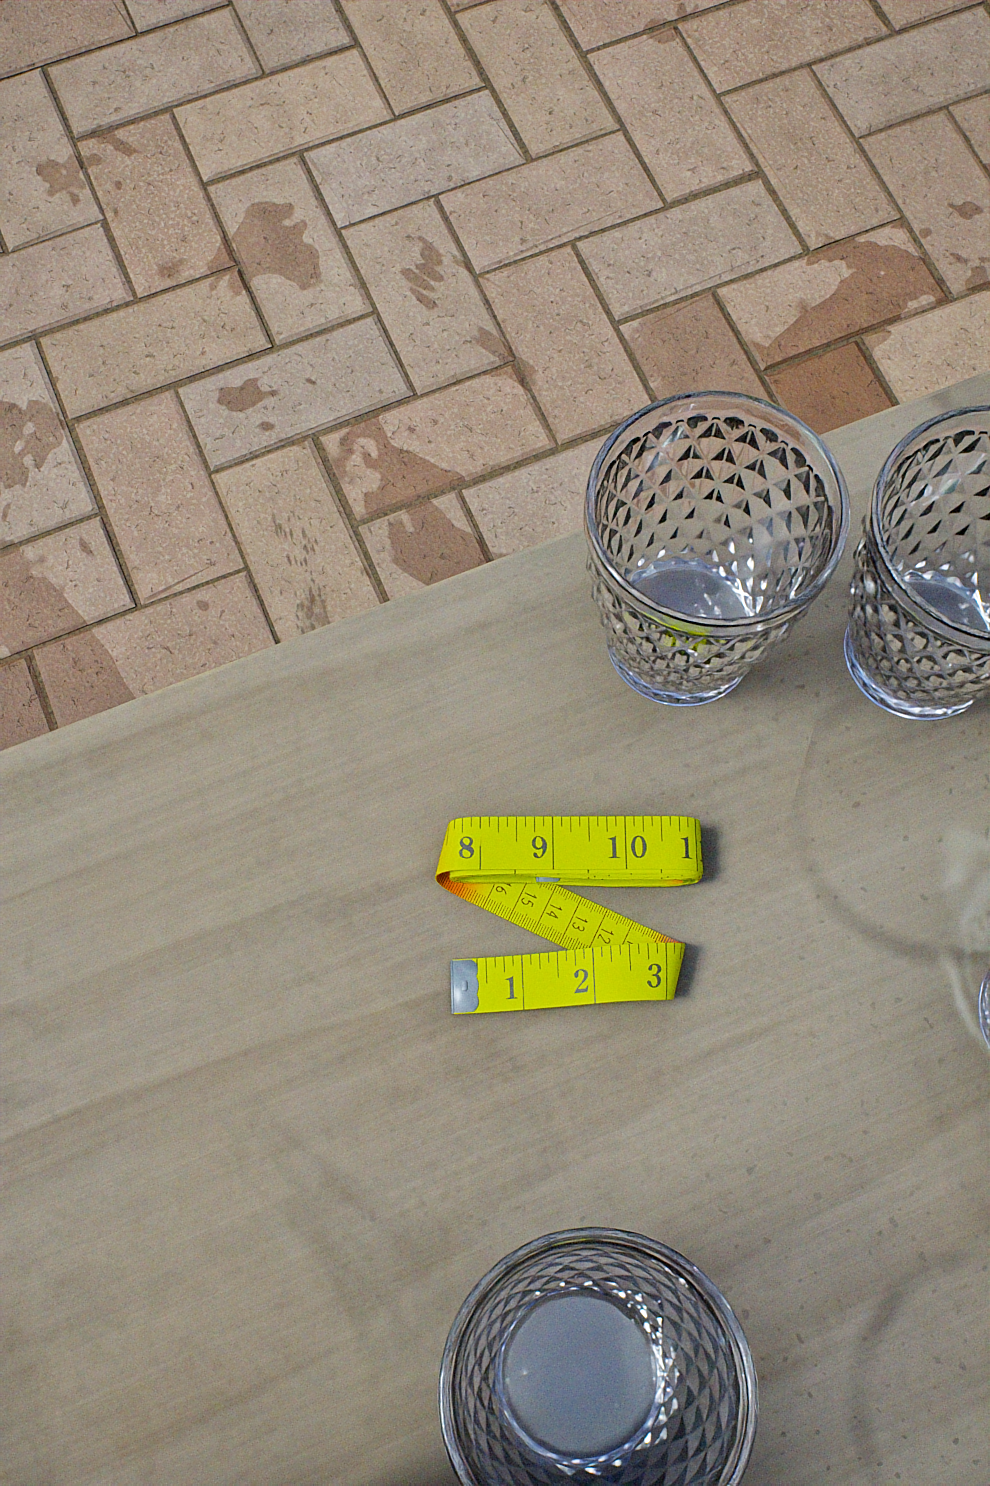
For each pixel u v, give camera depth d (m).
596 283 1.582
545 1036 0.531
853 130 1.641
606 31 1.686
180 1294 0.504
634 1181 0.515
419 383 1.542
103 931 0.545
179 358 1.554
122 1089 0.526
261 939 0.543
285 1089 0.526
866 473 0.601
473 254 1.592
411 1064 0.528
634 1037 0.530
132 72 1.675
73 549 1.484
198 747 0.567
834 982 0.536
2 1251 0.509
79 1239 0.510
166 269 1.589
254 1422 0.491
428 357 1.551
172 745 0.567
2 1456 0.489
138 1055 0.530
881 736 0.565
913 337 1.552
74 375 1.549
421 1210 0.512
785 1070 0.526
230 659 1.445
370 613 0.584
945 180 1.616
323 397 1.537
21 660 1.448
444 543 1.482
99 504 1.505
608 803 0.558
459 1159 0.517
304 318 1.569
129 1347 0.499
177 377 1.548
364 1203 0.513
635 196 1.613
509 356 1.551
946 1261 0.505
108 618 1.464
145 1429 0.491
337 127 1.647
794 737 0.565
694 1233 0.509
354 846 0.554
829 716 0.568
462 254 1.596
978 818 0.555
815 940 0.541
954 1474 0.484
